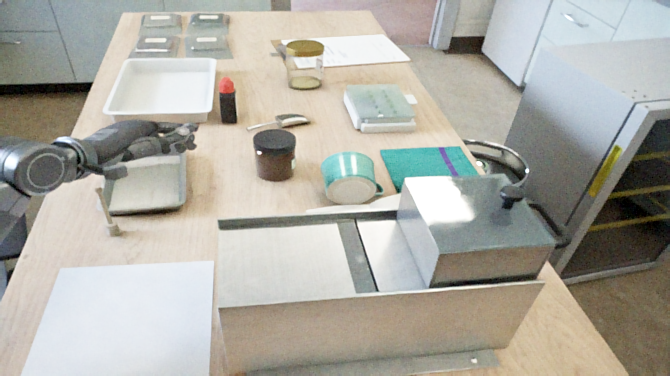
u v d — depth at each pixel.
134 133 0.739
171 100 1.210
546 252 0.557
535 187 1.775
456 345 0.664
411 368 0.655
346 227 0.663
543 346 0.693
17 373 0.635
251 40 1.530
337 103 1.231
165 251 0.814
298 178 0.982
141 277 0.767
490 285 0.576
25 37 2.644
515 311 0.621
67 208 0.889
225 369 0.650
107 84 1.270
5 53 2.690
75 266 0.782
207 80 1.301
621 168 1.447
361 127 1.123
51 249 0.809
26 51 2.696
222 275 0.590
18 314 0.707
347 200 0.905
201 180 0.967
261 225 0.661
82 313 0.710
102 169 0.620
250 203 0.917
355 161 0.891
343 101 1.240
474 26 3.584
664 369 1.618
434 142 1.103
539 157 1.726
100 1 2.563
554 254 1.746
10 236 1.058
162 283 0.759
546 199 1.732
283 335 0.593
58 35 2.657
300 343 0.611
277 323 0.574
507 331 0.654
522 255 0.556
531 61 2.973
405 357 0.668
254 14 1.713
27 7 2.540
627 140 1.378
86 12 2.592
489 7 3.497
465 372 0.657
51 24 2.613
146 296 0.738
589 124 1.493
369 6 4.394
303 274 0.595
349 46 1.510
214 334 0.691
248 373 0.642
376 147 1.080
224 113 1.111
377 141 1.099
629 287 1.894
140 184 0.949
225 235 0.644
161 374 0.639
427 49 3.669
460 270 0.561
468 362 0.665
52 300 0.726
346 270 0.602
